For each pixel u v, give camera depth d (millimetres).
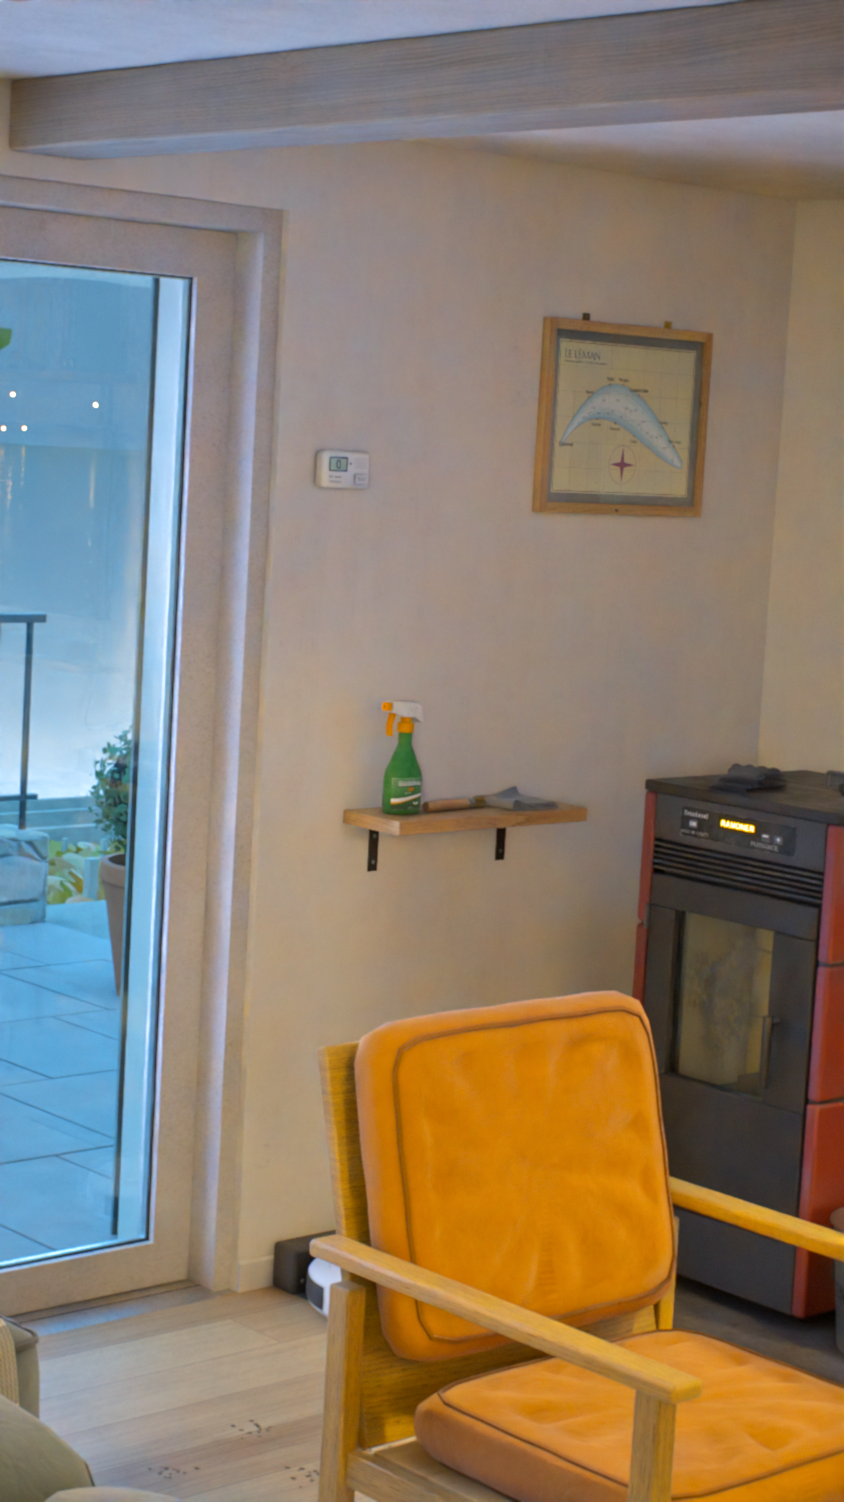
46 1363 4817
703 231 5793
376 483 5260
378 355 5223
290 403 5092
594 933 5837
